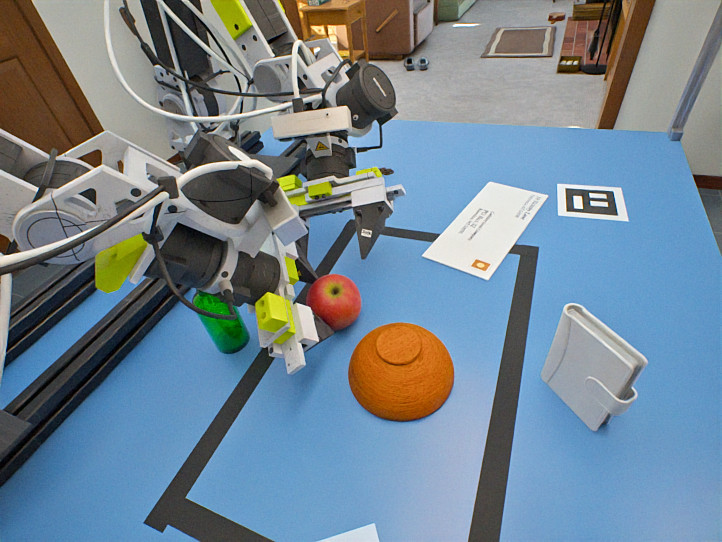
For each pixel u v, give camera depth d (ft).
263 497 1.224
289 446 1.333
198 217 1.029
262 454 1.323
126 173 0.947
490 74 10.721
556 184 2.301
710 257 1.754
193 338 1.733
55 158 0.955
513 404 1.355
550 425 1.290
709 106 5.378
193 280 1.160
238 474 1.283
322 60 1.625
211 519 1.193
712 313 1.538
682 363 1.399
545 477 1.180
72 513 1.251
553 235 1.975
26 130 6.061
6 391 1.632
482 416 1.337
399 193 1.626
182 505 1.231
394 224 2.187
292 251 1.526
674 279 1.684
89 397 1.566
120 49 7.113
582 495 1.135
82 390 1.539
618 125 5.936
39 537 1.210
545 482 1.170
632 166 2.353
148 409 1.497
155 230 0.980
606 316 1.582
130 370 1.642
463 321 1.641
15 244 0.884
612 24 11.873
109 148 1.043
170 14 1.620
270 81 1.634
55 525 1.230
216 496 1.241
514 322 1.608
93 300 1.992
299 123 1.489
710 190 5.971
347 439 1.329
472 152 2.692
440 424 1.332
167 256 1.057
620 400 1.103
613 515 1.092
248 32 1.571
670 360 1.413
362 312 1.738
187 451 1.359
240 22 1.540
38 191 0.851
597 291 1.681
